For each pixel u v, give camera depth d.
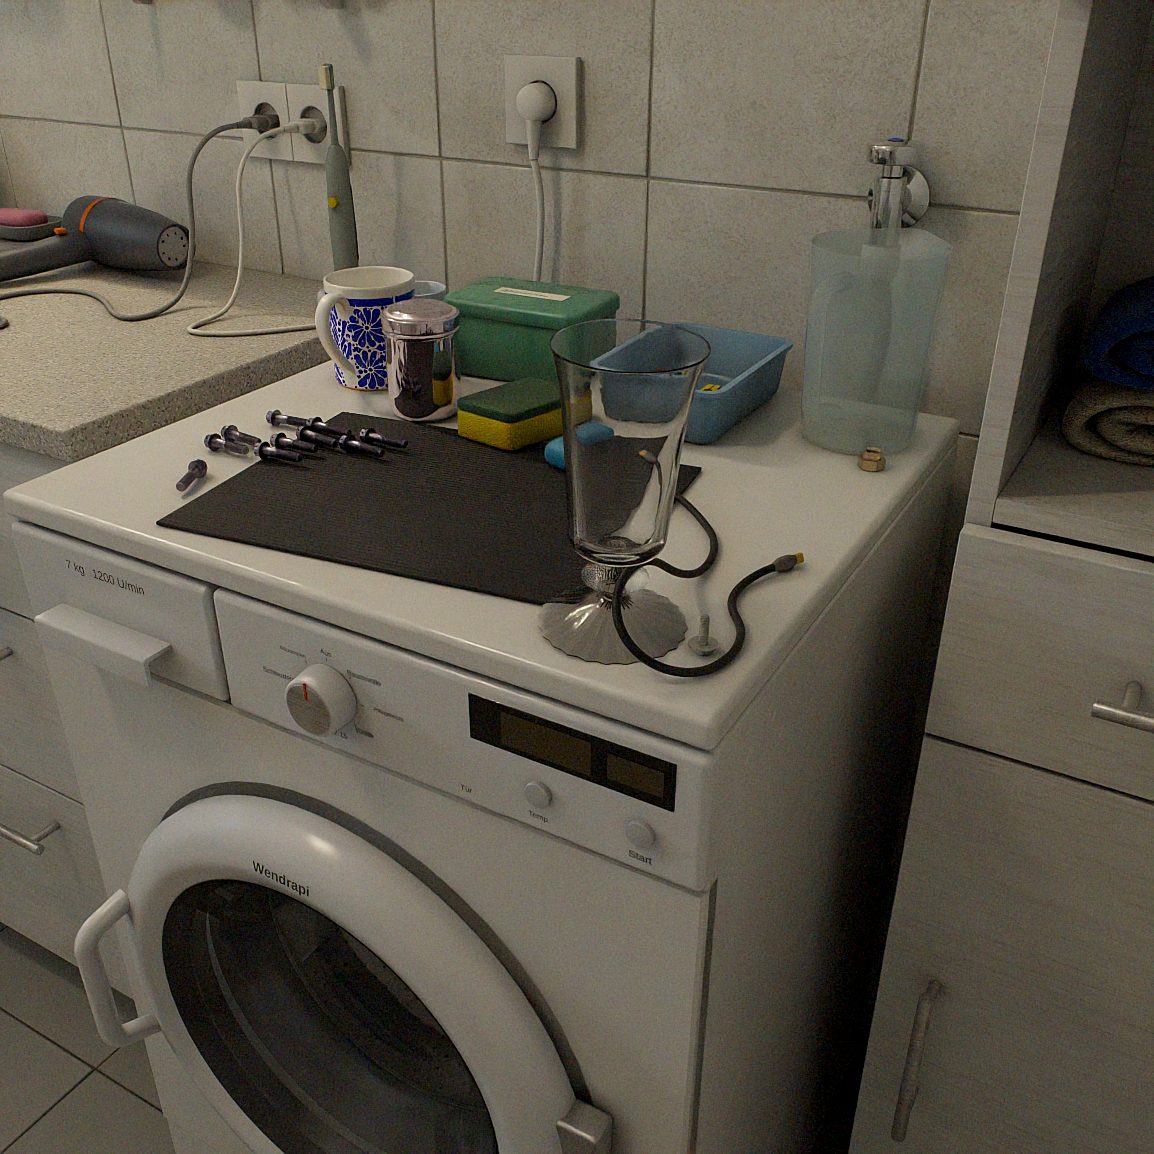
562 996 0.776
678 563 0.766
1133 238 0.926
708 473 0.900
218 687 0.827
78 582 0.863
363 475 0.888
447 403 0.991
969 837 0.866
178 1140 1.232
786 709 0.726
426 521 0.816
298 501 0.846
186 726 0.877
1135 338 0.789
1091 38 0.650
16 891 1.423
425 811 0.768
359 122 1.280
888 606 0.926
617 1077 0.782
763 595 0.728
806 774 0.818
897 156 0.951
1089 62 0.664
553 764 0.679
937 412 1.081
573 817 0.690
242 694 0.814
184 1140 1.224
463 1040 0.774
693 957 0.693
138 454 0.935
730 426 0.973
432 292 1.195
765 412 1.021
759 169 1.072
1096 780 0.793
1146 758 0.768
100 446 0.988
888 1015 0.982
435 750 0.730
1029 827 0.836
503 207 1.230
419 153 1.256
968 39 0.939
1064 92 0.650
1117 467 0.814
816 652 0.757
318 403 1.042
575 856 0.710
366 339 1.047
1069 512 0.748
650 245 1.161
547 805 0.692
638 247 1.168
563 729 0.662
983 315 1.023
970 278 1.016
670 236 1.145
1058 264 0.753
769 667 0.669
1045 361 0.814
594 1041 0.778
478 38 1.163
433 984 0.768
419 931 0.771
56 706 1.175
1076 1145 0.936
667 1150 0.787
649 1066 0.759
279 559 0.772
